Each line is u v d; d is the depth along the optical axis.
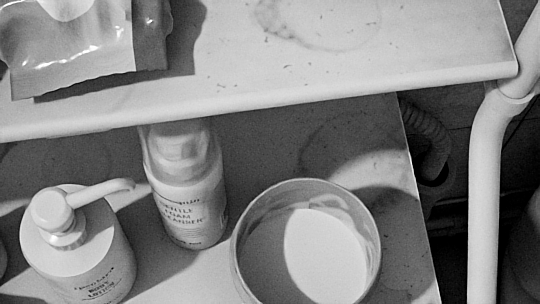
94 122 0.384
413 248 0.622
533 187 1.250
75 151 0.642
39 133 0.383
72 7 0.364
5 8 0.359
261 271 0.563
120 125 0.388
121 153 0.642
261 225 0.575
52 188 0.476
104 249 0.510
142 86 0.389
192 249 0.610
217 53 0.397
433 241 1.514
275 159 0.645
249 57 0.397
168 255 0.614
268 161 0.644
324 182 0.529
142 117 0.386
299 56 0.398
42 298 0.599
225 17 0.404
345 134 0.654
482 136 0.480
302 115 0.659
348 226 0.573
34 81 0.374
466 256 1.357
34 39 0.373
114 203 0.627
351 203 0.537
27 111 0.383
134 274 0.596
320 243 0.572
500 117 0.455
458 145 1.046
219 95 0.389
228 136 0.650
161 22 0.374
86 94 0.387
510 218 1.361
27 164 0.636
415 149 0.977
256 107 0.394
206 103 0.388
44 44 0.372
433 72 0.397
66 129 0.384
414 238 0.625
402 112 0.853
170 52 0.396
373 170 0.644
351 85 0.394
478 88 0.893
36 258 0.506
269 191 0.528
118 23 0.371
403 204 0.635
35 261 0.506
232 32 0.401
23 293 0.600
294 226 0.575
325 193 0.553
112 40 0.372
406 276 0.615
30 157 0.638
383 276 0.614
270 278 0.562
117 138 0.647
